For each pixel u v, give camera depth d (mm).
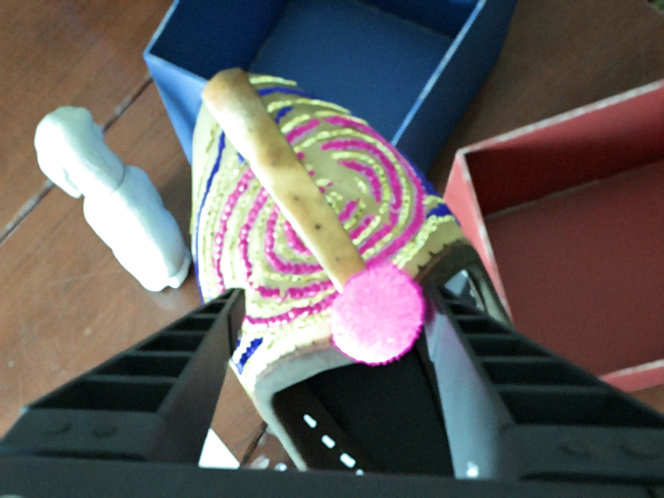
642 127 373
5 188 541
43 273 527
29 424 92
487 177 390
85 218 522
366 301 139
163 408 94
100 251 516
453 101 406
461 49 353
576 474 75
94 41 531
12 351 529
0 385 530
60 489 71
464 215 373
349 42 475
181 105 416
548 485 66
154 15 519
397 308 136
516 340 118
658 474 73
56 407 103
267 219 169
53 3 543
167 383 105
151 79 521
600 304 422
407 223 161
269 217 169
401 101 463
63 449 86
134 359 119
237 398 481
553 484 67
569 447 78
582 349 423
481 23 358
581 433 81
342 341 148
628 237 421
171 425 97
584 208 429
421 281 156
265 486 69
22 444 88
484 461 93
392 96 465
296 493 68
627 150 397
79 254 521
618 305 420
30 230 533
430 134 403
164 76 394
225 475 71
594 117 351
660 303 414
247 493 68
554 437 81
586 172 413
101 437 88
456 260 158
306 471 73
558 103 441
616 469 75
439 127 413
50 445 87
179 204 503
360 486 68
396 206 162
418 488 67
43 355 522
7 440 89
